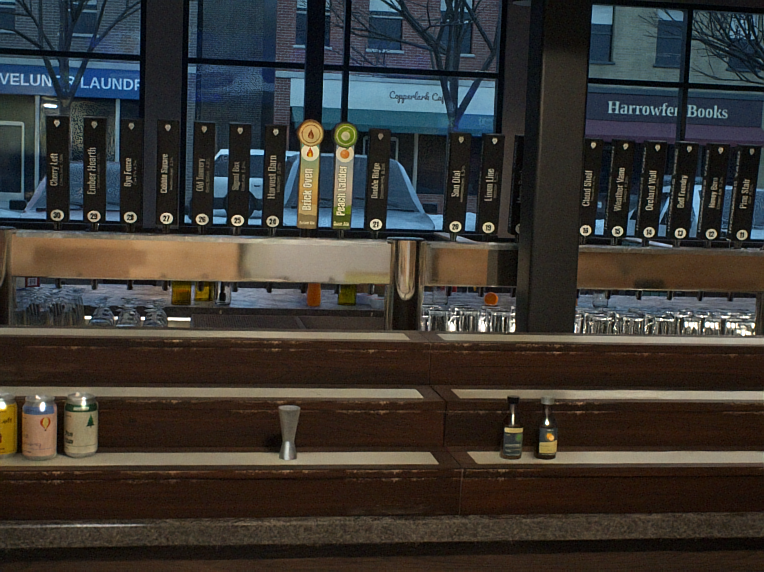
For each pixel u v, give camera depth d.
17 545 2.293
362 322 5.171
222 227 10.373
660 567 2.545
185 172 10.310
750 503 2.567
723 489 2.553
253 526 2.363
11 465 2.341
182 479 2.364
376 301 5.371
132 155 3.200
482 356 2.810
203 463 2.411
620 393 2.777
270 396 2.597
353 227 10.620
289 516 2.407
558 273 3.100
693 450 2.679
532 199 3.080
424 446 2.624
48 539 2.301
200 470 2.364
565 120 3.059
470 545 2.471
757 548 2.577
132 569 2.364
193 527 2.344
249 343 2.714
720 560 2.566
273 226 3.300
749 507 2.568
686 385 2.901
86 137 3.171
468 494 2.463
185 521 2.356
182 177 10.309
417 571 2.459
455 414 2.627
